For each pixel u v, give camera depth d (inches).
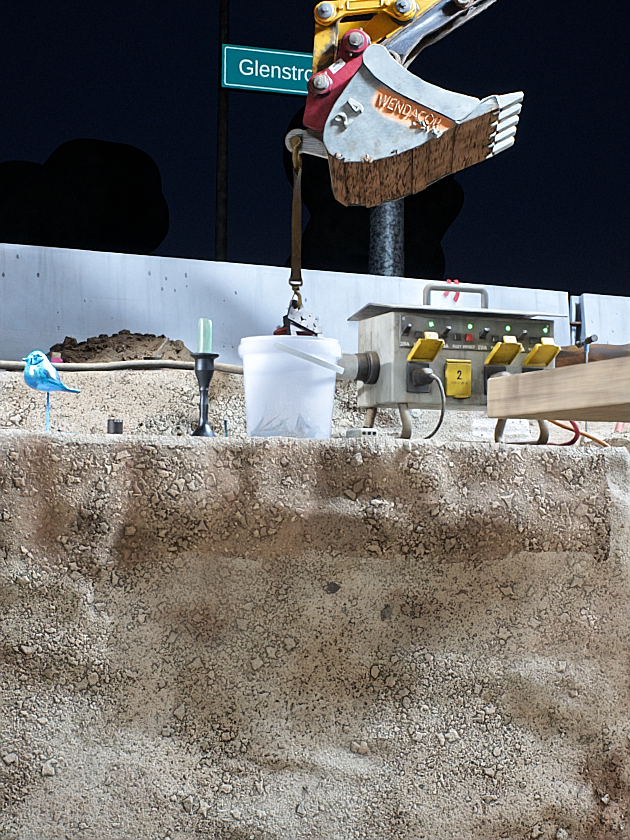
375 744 118.33
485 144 251.93
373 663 118.75
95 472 111.62
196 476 113.93
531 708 122.73
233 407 134.69
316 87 244.48
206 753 114.61
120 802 111.09
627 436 207.00
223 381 135.08
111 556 112.08
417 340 126.90
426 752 118.79
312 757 116.66
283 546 116.08
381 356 128.31
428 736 119.25
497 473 121.31
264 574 116.23
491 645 121.90
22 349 346.24
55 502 110.35
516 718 122.41
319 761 116.71
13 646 109.01
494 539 120.83
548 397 56.37
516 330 129.83
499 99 237.13
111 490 111.87
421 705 119.52
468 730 120.65
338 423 137.14
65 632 110.75
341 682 118.37
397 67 237.55
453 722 120.21
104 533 111.59
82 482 111.25
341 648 118.30
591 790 122.32
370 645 119.02
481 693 121.35
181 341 351.05
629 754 123.26
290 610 117.27
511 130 252.52
